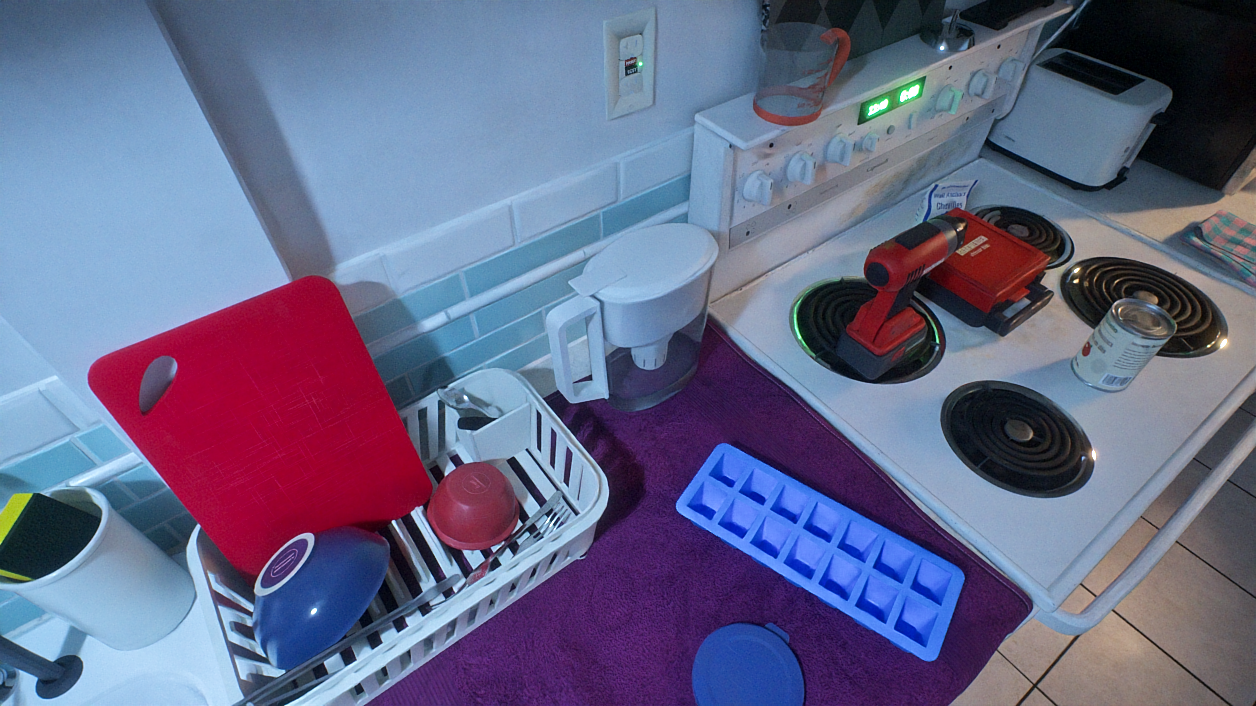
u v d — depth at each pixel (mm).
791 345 979
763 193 890
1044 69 1214
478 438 754
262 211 597
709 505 785
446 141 666
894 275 763
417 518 763
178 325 563
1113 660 1522
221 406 600
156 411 570
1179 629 1570
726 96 874
